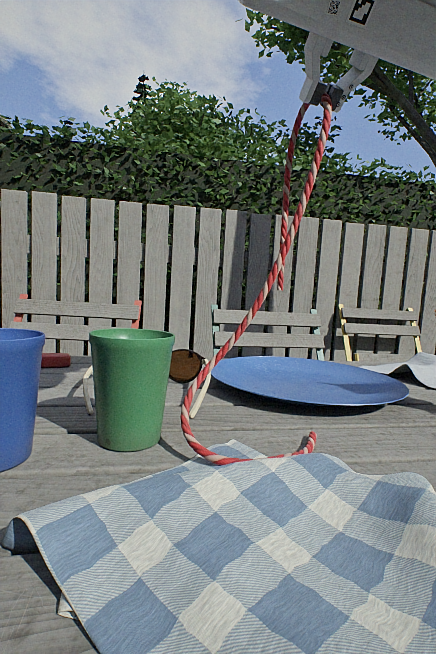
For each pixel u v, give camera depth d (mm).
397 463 300
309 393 490
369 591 151
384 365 734
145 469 270
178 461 281
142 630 136
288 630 127
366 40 281
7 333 292
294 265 1715
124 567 161
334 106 322
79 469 262
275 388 506
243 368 595
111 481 247
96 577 156
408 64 298
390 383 518
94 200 1519
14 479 243
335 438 346
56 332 1126
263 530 177
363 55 295
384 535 180
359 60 300
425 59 297
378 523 189
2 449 247
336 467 231
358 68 301
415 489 200
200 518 182
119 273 1571
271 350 1724
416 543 168
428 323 1846
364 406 455
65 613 145
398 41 285
